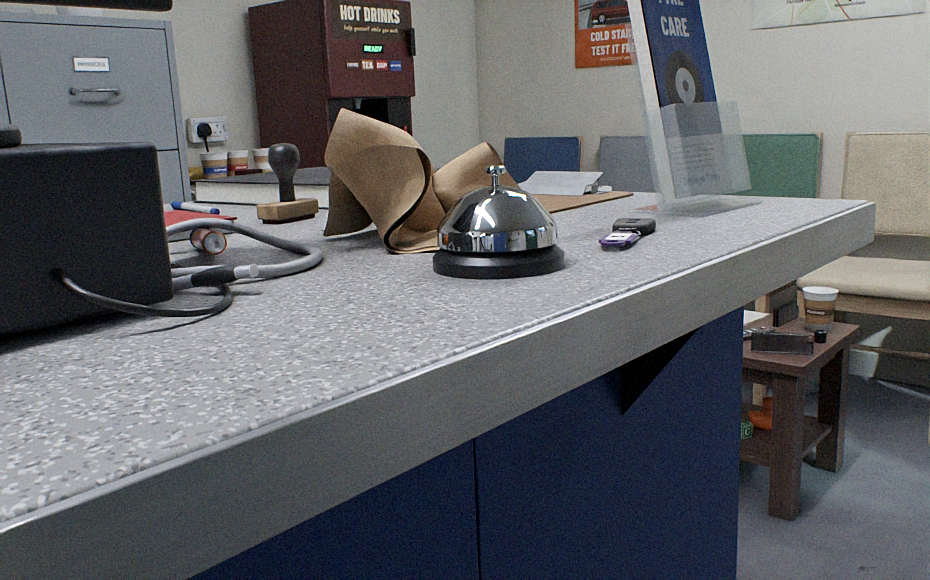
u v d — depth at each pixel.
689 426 0.795
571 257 0.549
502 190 0.507
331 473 0.295
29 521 0.217
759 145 3.135
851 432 2.607
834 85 3.013
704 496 0.840
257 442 0.269
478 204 0.499
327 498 0.295
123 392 0.311
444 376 0.336
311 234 0.711
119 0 0.547
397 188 0.615
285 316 0.419
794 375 1.977
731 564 0.916
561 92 3.791
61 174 0.396
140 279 0.431
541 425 0.602
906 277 2.548
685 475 0.800
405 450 0.323
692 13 0.783
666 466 0.766
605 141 3.594
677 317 0.490
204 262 0.592
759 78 3.187
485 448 0.555
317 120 2.900
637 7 0.728
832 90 3.021
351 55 2.878
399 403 0.318
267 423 0.277
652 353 0.661
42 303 0.395
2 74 1.916
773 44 3.129
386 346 0.357
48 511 0.221
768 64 3.154
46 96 1.991
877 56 2.902
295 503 0.284
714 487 0.857
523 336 0.374
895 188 2.831
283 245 0.621
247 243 0.674
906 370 3.018
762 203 0.789
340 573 0.465
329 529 0.455
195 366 0.340
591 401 0.652
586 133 3.743
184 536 0.252
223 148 3.070
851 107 2.989
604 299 0.433
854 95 2.975
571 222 0.716
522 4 3.842
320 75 2.846
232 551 0.266
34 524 0.217
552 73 3.804
